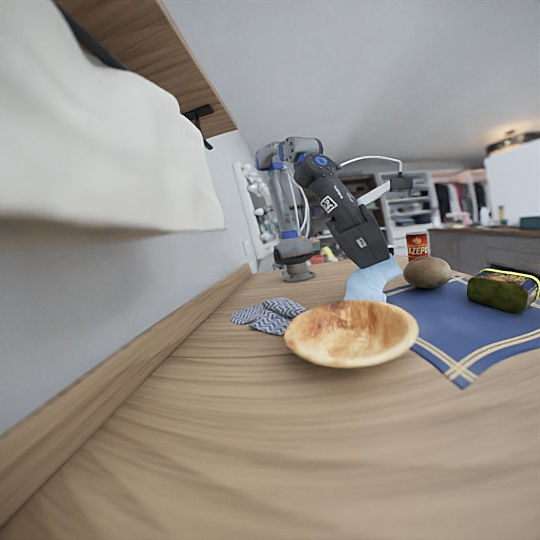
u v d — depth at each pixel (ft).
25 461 0.165
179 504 0.179
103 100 0.230
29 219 0.188
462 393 0.313
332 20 1.373
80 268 0.569
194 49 1.664
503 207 3.524
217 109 0.774
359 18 1.316
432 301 0.851
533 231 1.887
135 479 0.220
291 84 2.950
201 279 1.556
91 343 0.539
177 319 0.974
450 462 0.179
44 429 0.229
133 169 0.305
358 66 2.354
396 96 3.314
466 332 0.531
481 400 0.271
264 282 2.065
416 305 0.863
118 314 0.712
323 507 0.166
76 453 0.257
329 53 2.039
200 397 0.525
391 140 6.384
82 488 0.179
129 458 0.271
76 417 0.311
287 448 0.309
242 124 4.525
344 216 1.036
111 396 0.449
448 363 0.431
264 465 0.268
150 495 0.190
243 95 3.168
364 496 0.170
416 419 0.299
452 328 0.587
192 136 0.639
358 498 0.169
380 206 9.482
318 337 0.773
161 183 0.412
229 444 0.333
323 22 1.410
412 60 2.031
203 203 0.731
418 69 2.246
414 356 0.523
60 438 0.248
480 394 0.286
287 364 0.661
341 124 5.076
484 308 0.621
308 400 0.462
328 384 0.513
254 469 0.260
